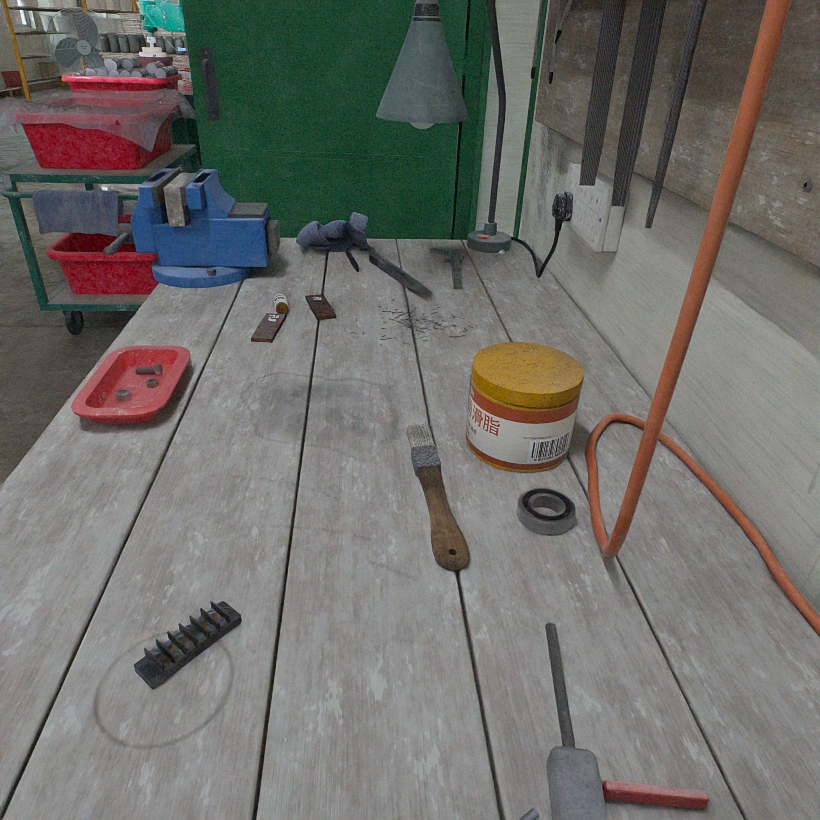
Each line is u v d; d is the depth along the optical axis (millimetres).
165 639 449
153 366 794
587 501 597
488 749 398
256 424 694
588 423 716
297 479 617
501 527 561
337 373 802
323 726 397
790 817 358
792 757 389
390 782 368
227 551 526
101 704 405
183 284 1040
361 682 424
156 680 413
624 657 448
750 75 298
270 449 654
